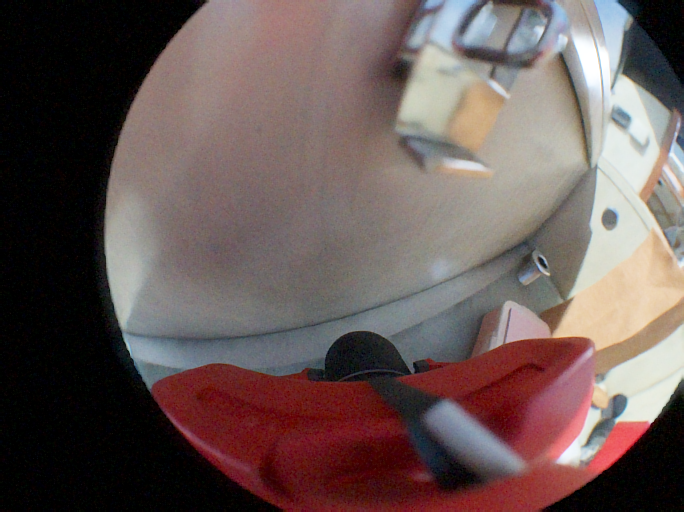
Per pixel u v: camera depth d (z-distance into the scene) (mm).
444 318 279
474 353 231
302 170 57
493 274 395
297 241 83
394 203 98
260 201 55
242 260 68
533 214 296
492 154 102
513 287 385
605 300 181
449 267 264
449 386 55
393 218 108
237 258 65
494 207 170
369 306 237
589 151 178
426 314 276
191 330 68
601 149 197
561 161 171
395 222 112
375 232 110
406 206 105
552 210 408
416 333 246
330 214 81
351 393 52
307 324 192
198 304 61
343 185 73
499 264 428
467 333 270
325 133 51
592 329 178
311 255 97
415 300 288
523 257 494
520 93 68
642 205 181
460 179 108
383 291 209
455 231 168
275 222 67
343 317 228
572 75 52
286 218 69
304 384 53
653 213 821
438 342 245
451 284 336
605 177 280
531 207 249
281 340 166
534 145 114
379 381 61
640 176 345
